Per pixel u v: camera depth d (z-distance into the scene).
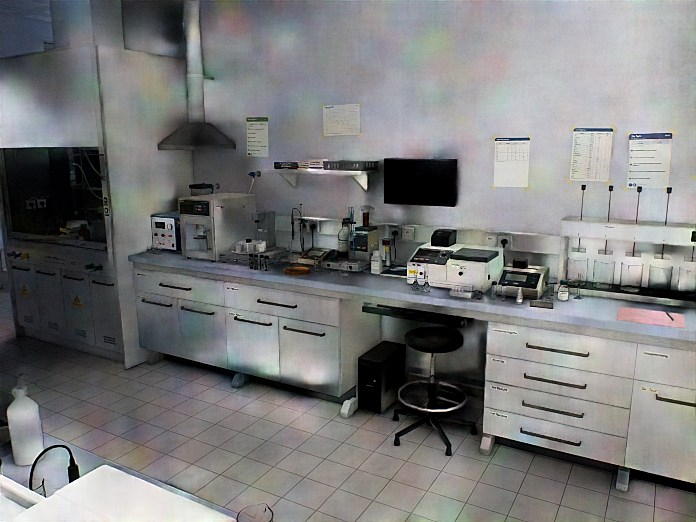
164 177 4.490
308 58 4.011
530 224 3.448
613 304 2.861
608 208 3.213
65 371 4.305
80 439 3.306
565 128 3.252
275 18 4.088
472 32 3.415
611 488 2.804
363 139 3.909
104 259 4.205
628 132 3.093
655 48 2.959
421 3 3.539
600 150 3.179
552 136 3.295
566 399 2.792
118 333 4.349
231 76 4.378
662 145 3.022
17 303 5.001
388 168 3.750
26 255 4.695
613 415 2.692
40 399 3.828
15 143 4.527
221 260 3.912
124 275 4.243
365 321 3.704
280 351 3.661
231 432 3.387
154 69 4.299
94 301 4.430
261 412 3.640
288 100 4.157
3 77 4.455
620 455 2.708
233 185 4.561
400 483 2.868
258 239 4.113
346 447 3.214
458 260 3.127
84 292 4.474
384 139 3.831
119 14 4.663
